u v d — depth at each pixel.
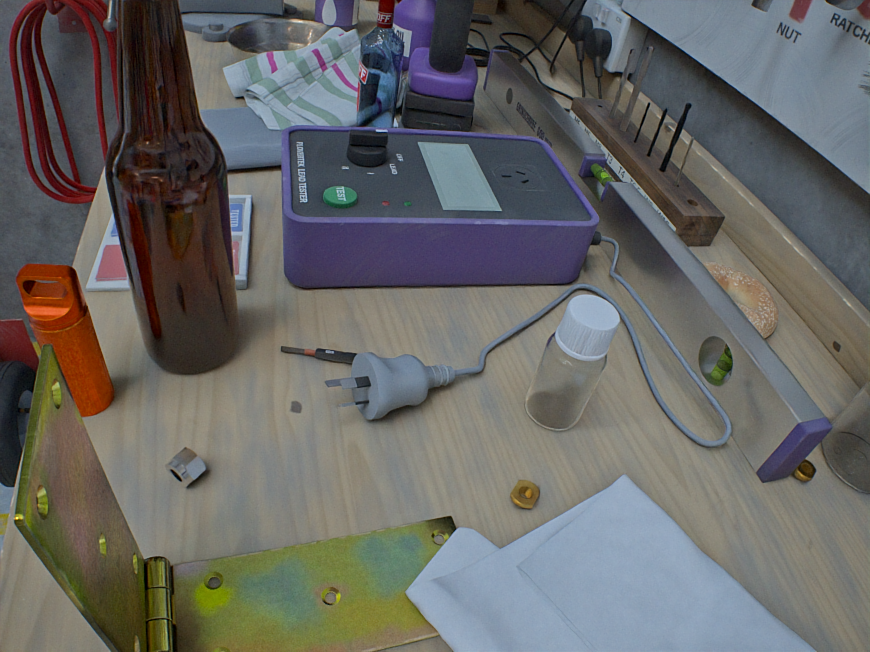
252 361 0.382
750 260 0.571
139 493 0.304
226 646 0.253
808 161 0.517
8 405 1.064
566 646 0.269
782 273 0.531
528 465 0.356
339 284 0.440
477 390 0.394
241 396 0.361
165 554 0.283
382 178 0.457
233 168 0.534
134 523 0.291
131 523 0.291
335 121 0.601
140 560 0.256
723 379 0.422
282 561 0.287
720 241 0.588
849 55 0.424
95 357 0.314
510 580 0.291
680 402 0.413
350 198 0.423
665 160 0.591
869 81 0.410
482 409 0.383
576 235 0.453
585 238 0.457
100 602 0.181
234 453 0.331
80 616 0.253
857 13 0.410
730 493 0.361
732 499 0.358
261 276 0.443
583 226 0.448
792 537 0.342
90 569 0.177
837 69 0.437
